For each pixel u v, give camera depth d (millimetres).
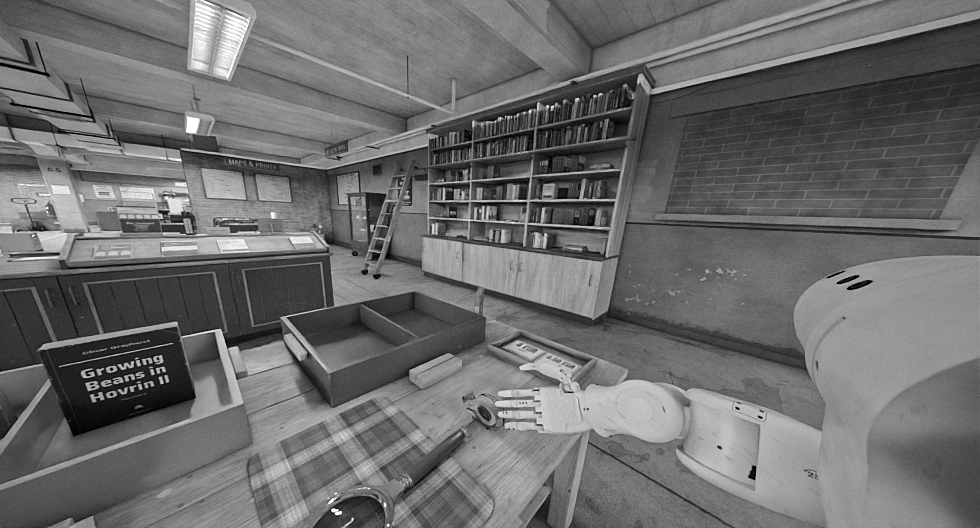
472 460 444
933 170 1471
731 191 2021
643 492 992
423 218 4695
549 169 2758
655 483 1029
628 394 325
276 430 487
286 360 711
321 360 566
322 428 493
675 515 919
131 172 10781
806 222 1774
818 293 133
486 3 1702
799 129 1759
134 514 348
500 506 375
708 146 2069
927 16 1418
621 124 2433
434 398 589
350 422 510
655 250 2416
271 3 2107
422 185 4569
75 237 1520
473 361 746
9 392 492
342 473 411
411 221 4959
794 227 1842
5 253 3934
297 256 2041
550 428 399
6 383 488
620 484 1019
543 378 671
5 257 1559
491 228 3664
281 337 2058
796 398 1578
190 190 5598
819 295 130
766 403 1522
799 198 1804
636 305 2594
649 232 2426
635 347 2134
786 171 1824
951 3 1372
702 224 2168
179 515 349
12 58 2198
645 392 314
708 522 901
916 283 88
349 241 7036
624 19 2121
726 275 2118
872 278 112
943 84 1415
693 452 275
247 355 727
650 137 2312
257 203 6406
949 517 58
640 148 2373
